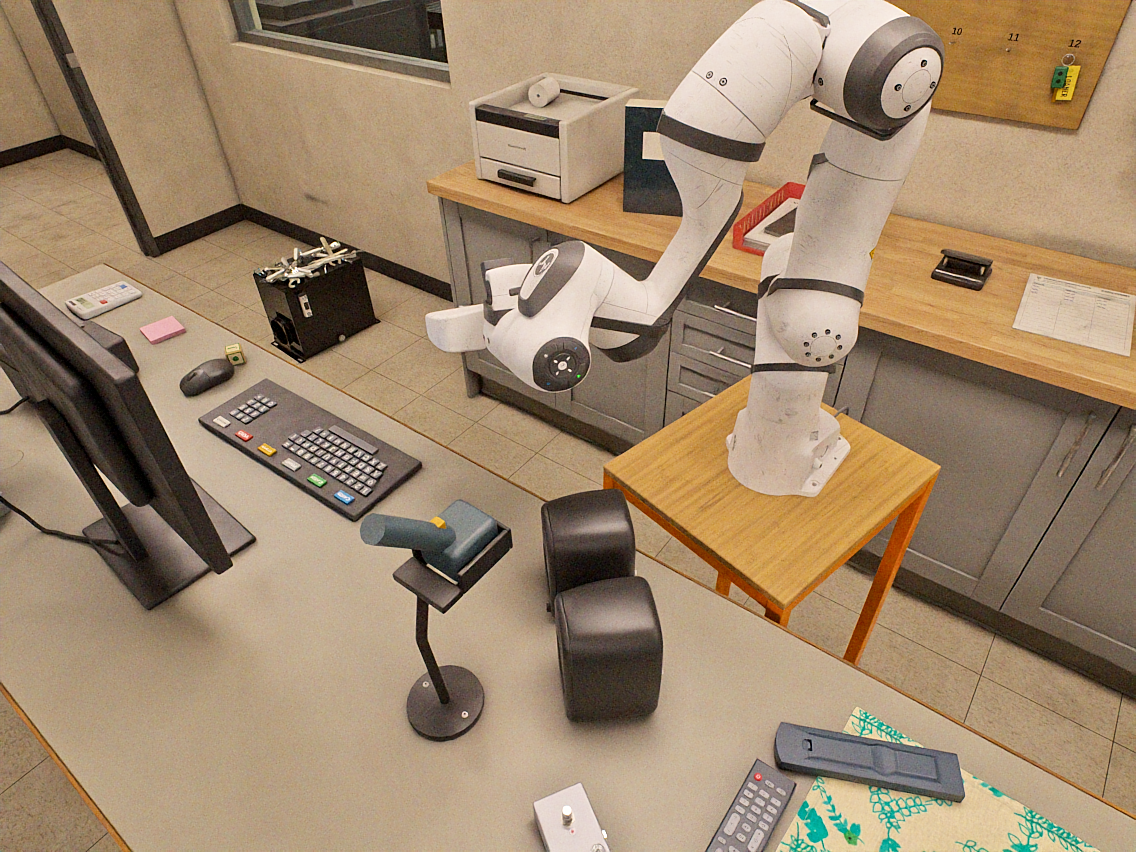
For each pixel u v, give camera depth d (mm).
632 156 1987
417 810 840
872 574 2194
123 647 1023
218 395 1470
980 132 1799
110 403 821
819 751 849
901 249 1865
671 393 2218
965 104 1771
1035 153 1752
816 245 923
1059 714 1843
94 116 3518
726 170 779
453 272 2558
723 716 914
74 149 5386
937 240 1895
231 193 4221
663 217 2060
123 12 3460
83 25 3353
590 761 877
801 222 938
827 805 828
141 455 862
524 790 853
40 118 5256
